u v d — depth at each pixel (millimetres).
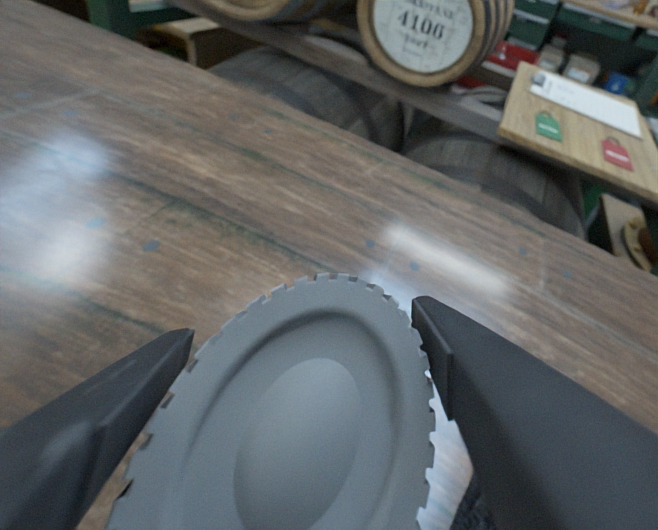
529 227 547
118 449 67
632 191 803
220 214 428
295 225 438
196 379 72
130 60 631
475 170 908
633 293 504
